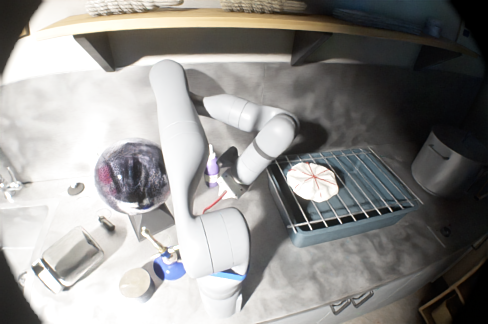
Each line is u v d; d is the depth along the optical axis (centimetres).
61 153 73.6
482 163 69.3
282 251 64.9
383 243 68.2
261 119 52.1
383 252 65.7
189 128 42.4
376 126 102.6
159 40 60.6
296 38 67.4
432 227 73.0
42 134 67.4
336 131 98.6
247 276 58.7
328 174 68.6
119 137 75.9
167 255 55.6
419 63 82.9
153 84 50.4
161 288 54.6
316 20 50.8
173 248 55.8
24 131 64.8
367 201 81.2
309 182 65.6
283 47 70.3
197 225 31.9
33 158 71.6
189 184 37.2
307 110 87.6
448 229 70.4
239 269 35.9
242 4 50.0
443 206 81.3
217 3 58.1
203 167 41.9
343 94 86.7
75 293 50.7
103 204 73.1
